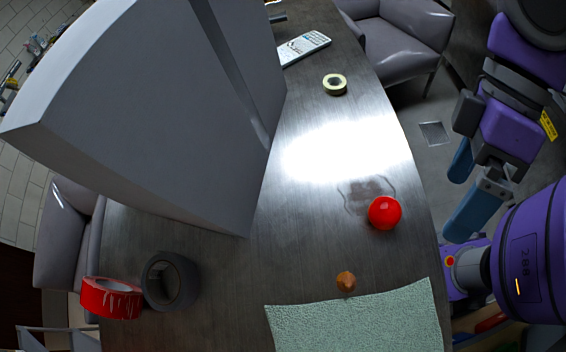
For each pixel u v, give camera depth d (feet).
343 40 1.872
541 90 0.274
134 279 1.349
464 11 3.129
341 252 1.182
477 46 3.237
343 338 0.992
